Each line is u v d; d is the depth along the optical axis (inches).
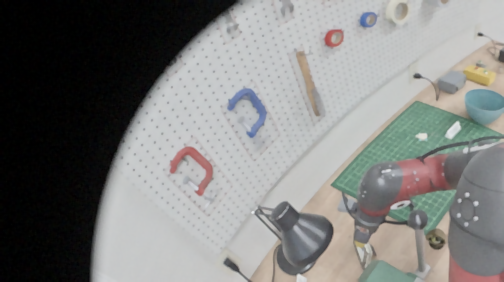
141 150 14.18
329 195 43.60
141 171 15.29
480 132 47.69
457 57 54.45
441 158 24.68
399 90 46.31
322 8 20.93
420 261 24.09
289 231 23.66
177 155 17.94
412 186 24.92
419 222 18.05
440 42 44.01
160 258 22.63
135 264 19.32
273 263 39.73
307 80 26.74
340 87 33.12
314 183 42.57
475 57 56.85
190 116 17.35
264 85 22.94
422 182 25.22
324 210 42.75
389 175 23.39
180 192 21.04
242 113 22.88
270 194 35.28
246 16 14.65
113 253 15.92
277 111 27.00
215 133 21.32
